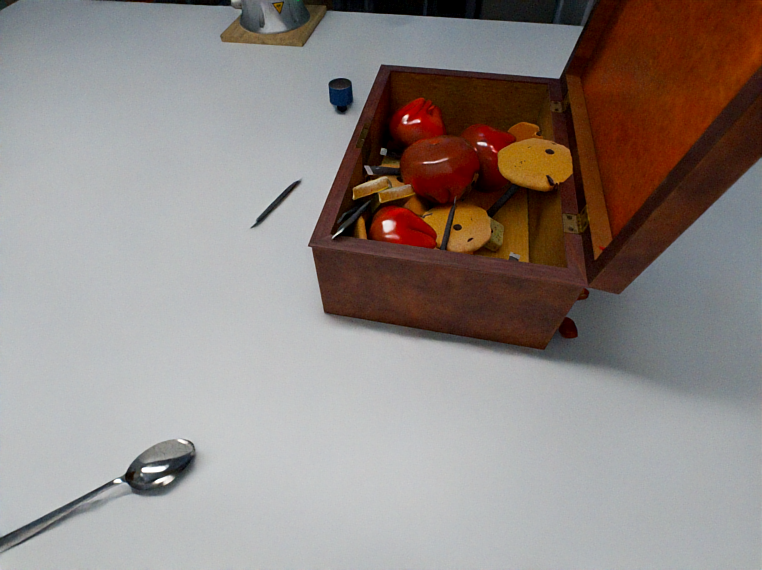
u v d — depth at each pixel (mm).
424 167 465
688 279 487
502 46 866
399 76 582
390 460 377
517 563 326
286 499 360
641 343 439
